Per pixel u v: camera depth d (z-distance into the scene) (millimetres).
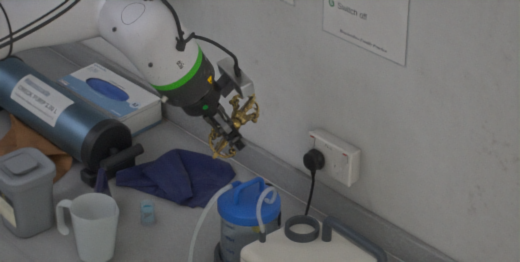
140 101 2691
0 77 2685
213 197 2487
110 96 2761
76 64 2960
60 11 1897
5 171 2315
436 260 2240
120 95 2746
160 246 2346
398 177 2263
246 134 2572
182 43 1883
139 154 2506
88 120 2505
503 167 2051
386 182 2293
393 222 2320
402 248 2300
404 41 2117
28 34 1776
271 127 2498
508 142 2022
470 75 2032
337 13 2220
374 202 2341
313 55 2317
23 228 2342
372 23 2161
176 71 1915
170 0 2600
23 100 2620
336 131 2348
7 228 2386
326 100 2337
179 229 2394
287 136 2469
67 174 2554
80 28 1924
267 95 2469
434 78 2098
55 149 2586
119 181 2508
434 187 2199
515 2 1900
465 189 2140
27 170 2311
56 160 2596
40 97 2595
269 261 2039
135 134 2688
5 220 2377
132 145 2655
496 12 1938
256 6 2391
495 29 1953
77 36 1935
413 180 2234
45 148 2586
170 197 2474
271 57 2414
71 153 2532
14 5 1869
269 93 2462
